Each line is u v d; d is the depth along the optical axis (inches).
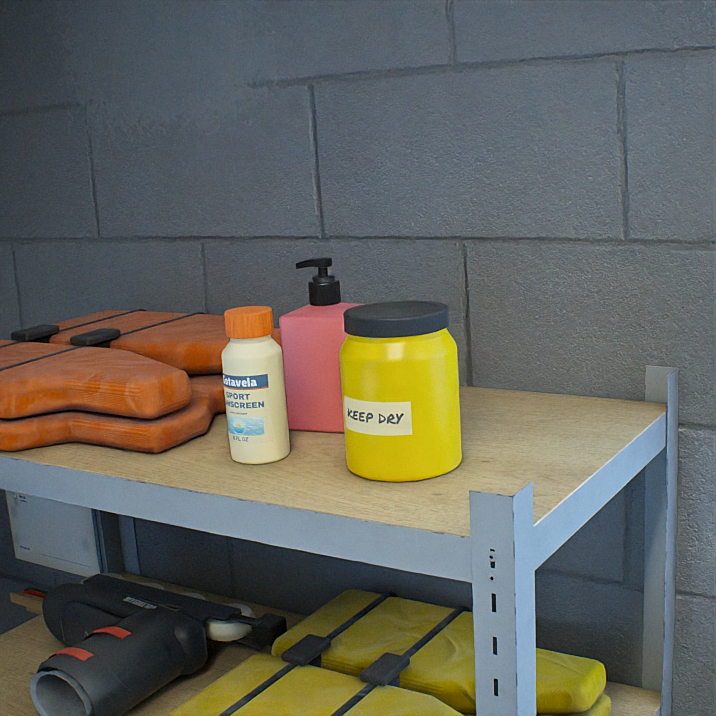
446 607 54.42
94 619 54.65
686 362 46.51
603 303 48.02
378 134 52.31
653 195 45.69
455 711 44.70
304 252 56.21
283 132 55.27
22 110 65.36
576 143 47.04
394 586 57.82
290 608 62.25
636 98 45.12
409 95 50.93
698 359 46.19
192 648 53.61
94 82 61.57
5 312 70.26
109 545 67.94
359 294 54.95
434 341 38.85
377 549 35.98
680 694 50.02
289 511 37.69
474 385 52.51
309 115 54.19
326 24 52.49
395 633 51.79
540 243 49.03
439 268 52.14
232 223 58.35
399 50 50.67
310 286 45.99
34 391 46.12
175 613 54.90
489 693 34.67
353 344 39.28
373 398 38.80
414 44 50.18
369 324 38.48
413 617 53.35
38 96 64.34
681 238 45.44
